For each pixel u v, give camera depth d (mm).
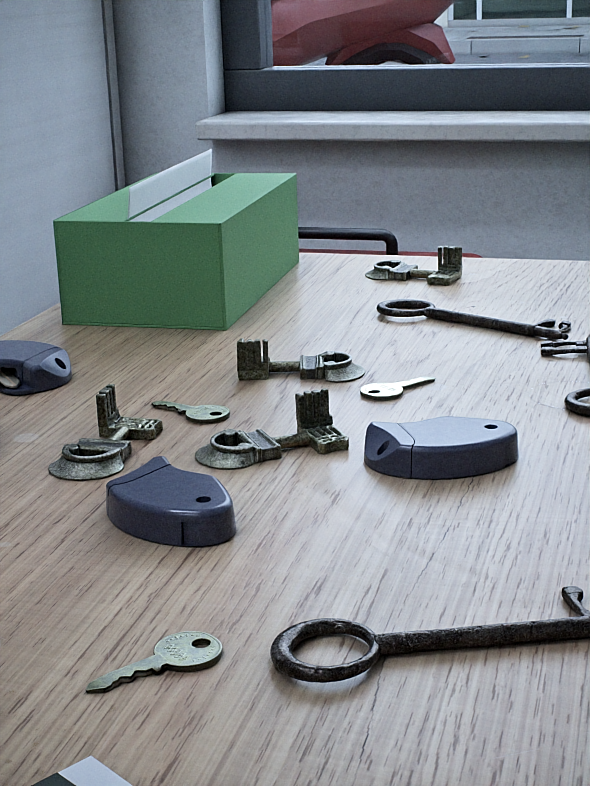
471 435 574
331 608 455
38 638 440
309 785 356
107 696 403
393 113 1353
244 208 839
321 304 868
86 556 501
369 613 450
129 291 819
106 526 528
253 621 447
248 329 813
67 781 341
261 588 471
